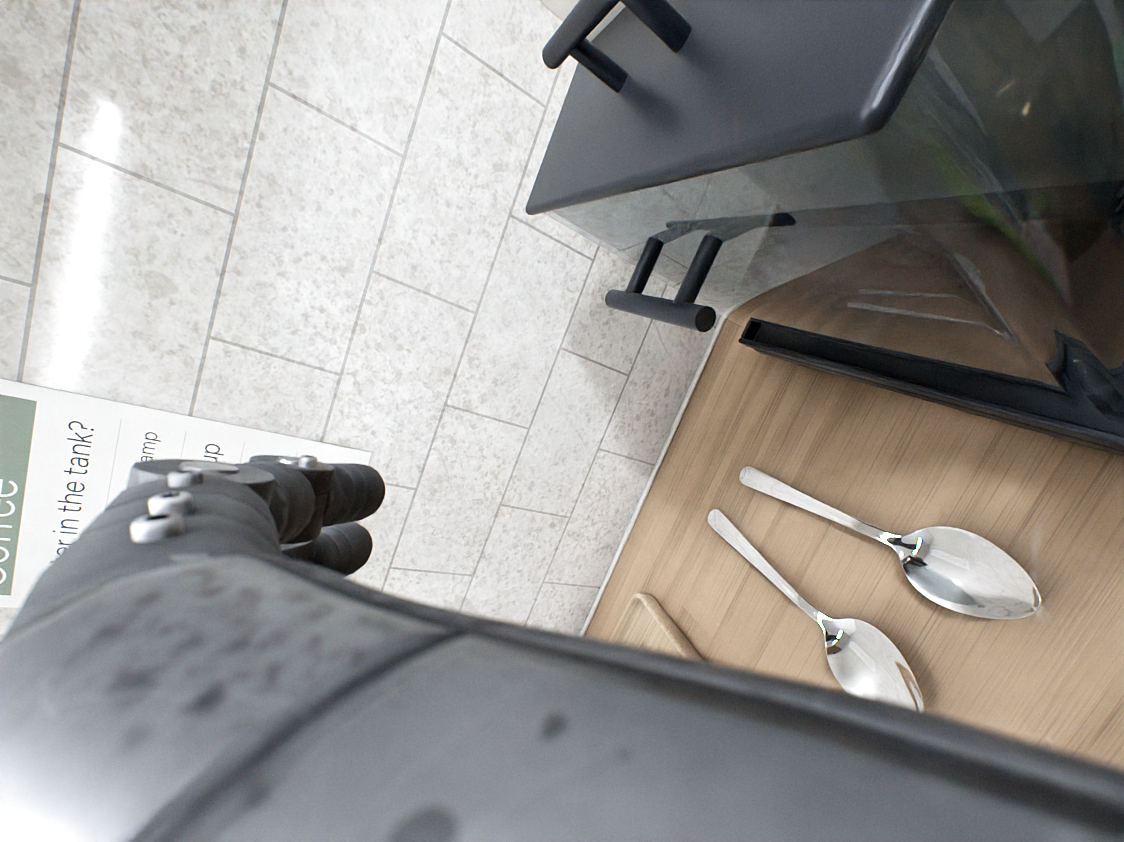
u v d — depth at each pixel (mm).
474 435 348
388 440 322
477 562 388
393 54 251
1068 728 176
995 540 209
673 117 116
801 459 305
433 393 324
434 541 364
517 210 306
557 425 375
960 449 229
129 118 218
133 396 254
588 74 193
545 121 295
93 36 205
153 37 213
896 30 64
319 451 304
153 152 226
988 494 215
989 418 209
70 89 208
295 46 234
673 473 412
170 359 256
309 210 259
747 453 345
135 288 240
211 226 244
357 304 285
